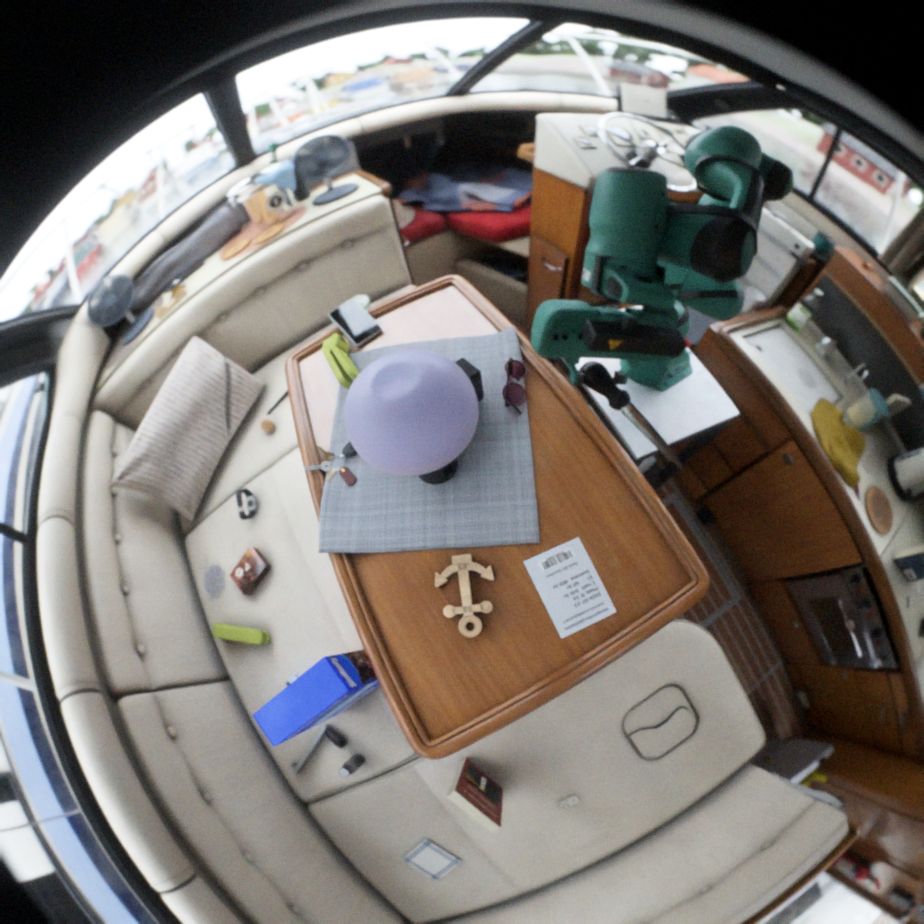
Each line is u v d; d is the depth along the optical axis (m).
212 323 0.742
